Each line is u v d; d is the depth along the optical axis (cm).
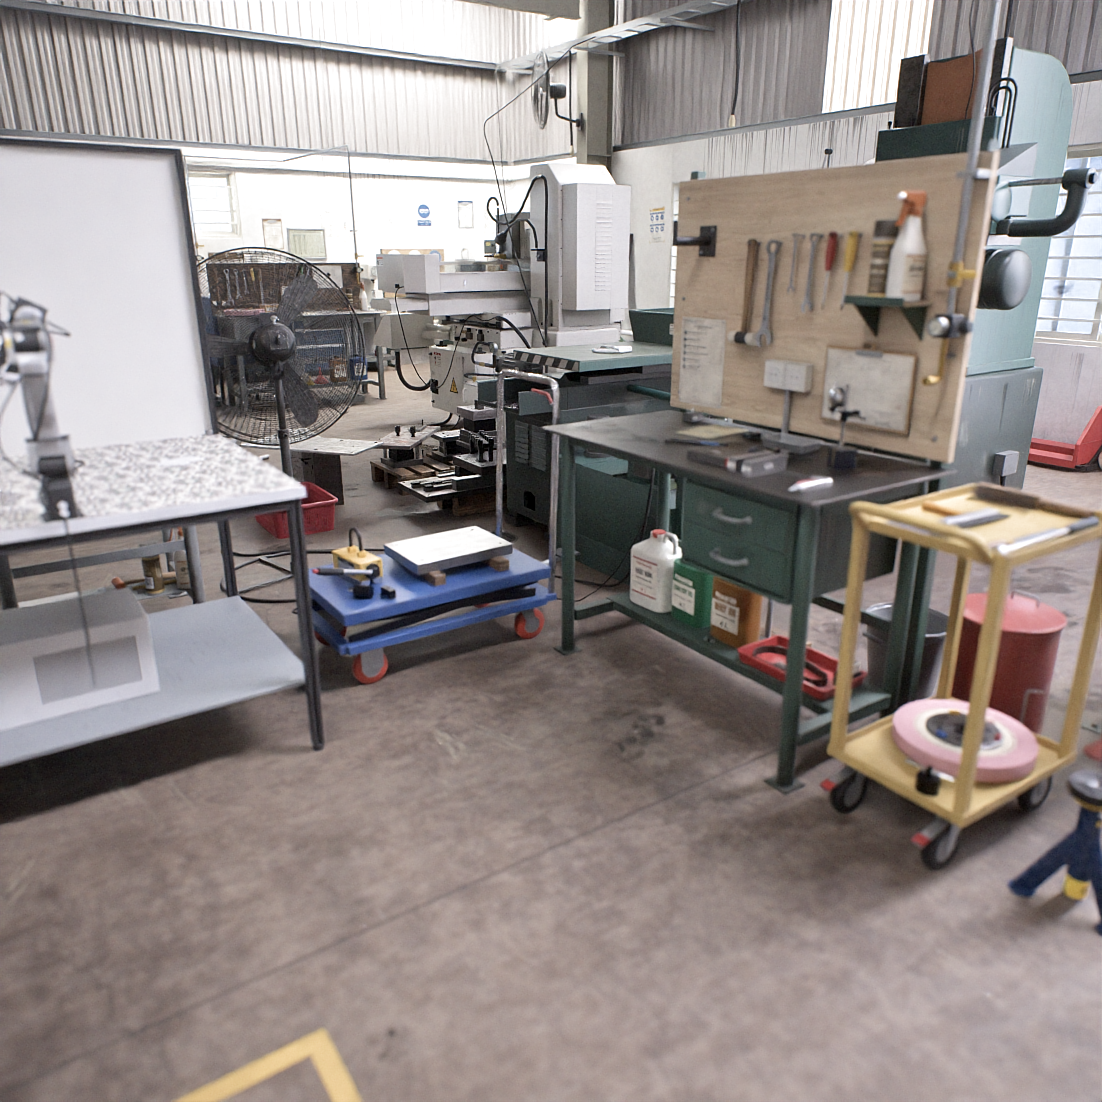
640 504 380.0
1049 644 257.8
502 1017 175.2
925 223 238.9
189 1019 175.2
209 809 240.3
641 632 349.7
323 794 246.5
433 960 189.1
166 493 235.3
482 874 214.8
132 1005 178.6
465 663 324.0
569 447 307.2
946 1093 159.8
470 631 351.1
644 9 938.1
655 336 484.4
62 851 224.1
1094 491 549.4
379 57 1058.2
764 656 290.6
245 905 205.2
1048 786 239.0
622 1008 177.1
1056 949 192.2
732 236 295.9
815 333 275.1
